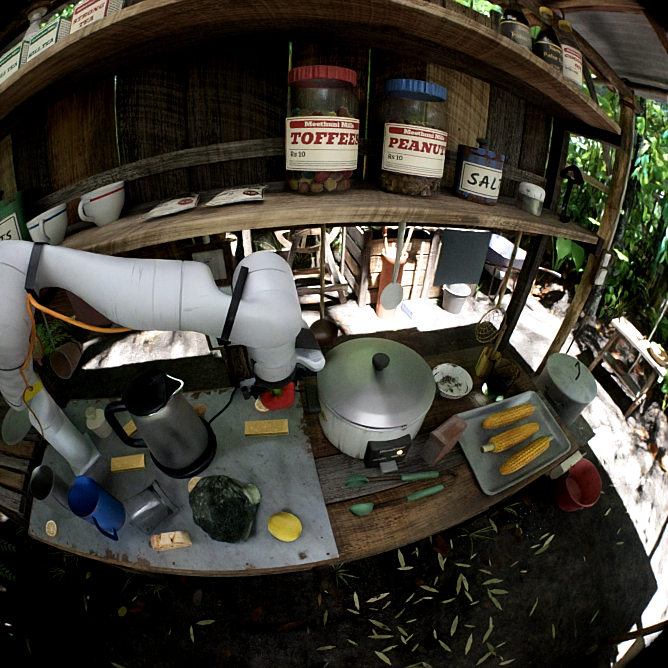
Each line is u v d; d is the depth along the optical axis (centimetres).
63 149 29.2
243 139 42.0
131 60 22.2
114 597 59.4
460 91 42.0
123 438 49.2
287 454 62.2
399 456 55.8
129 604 59.8
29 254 15.3
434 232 224.4
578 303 116.7
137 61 23.6
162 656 42.3
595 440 134.4
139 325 22.4
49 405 39.2
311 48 33.3
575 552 78.2
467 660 48.3
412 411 52.3
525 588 72.5
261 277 27.8
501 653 45.8
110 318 21.3
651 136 92.5
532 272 73.3
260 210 31.3
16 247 13.9
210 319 25.0
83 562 67.0
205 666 45.2
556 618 50.3
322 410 58.7
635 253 239.4
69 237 31.1
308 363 44.2
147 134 35.6
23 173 26.6
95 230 31.5
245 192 35.0
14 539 49.3
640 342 136.9
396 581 89.2
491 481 54.8
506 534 100.1
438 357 89.9
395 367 59.3
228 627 65.9
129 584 68.9
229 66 32.4
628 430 132.9
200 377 182.7
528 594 69.1
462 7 27.4
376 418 51.1
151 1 9.9
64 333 198.6
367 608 79.1
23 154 24.1
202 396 73.9
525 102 44.1
